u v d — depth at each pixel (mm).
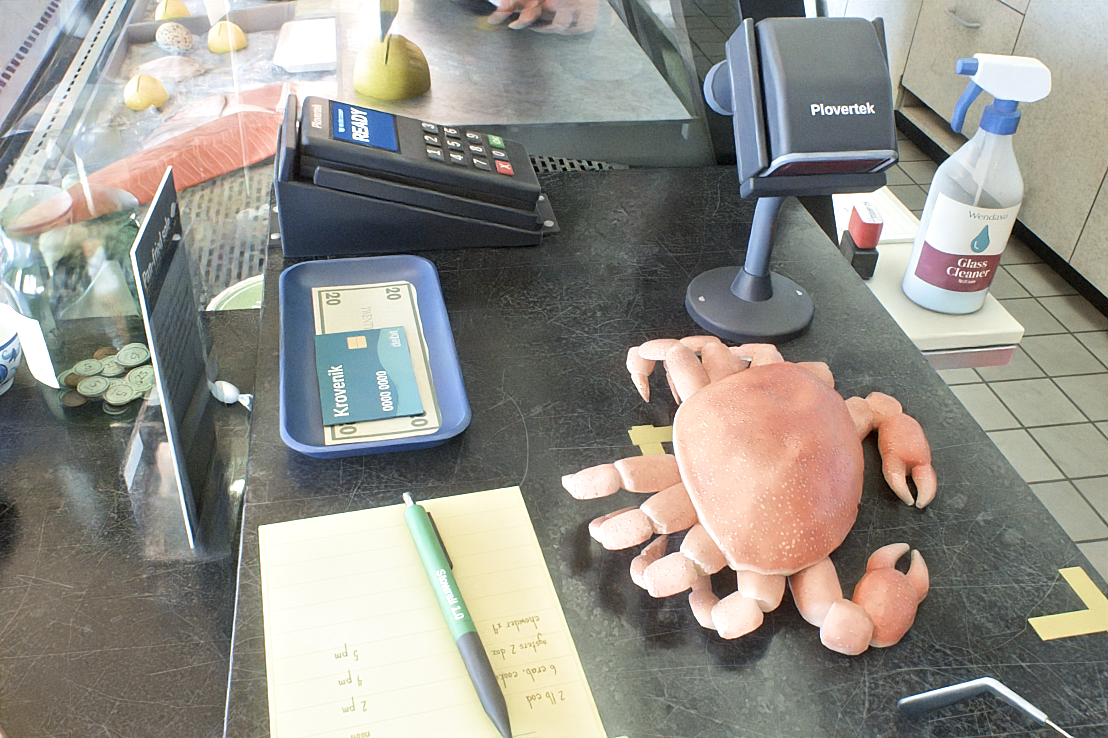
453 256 695
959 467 543
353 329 611
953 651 443
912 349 632
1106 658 444
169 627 572
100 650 558
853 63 521
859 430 541
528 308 647
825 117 514
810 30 526
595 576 468
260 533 470
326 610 435
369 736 387
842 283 692
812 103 513
